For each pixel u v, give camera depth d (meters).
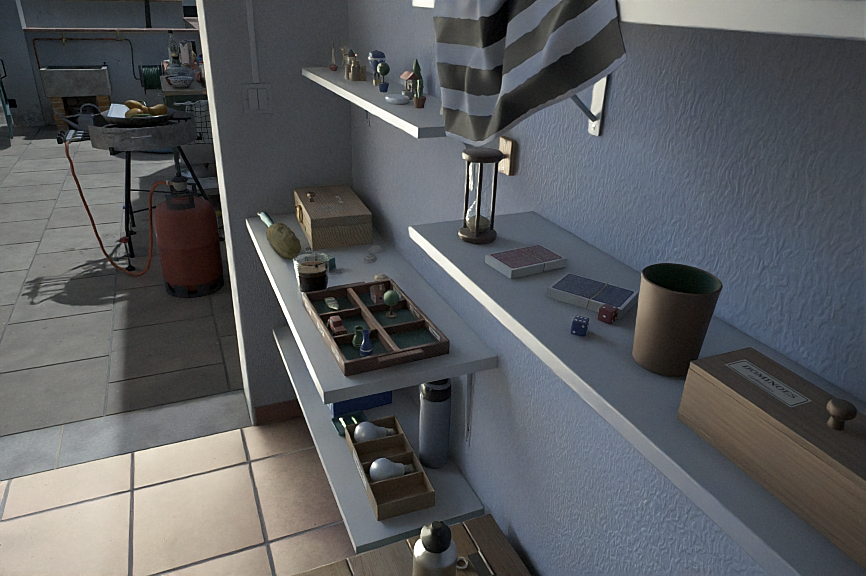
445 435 1.447
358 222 1.679
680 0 0.397
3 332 2.790
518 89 0.551
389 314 1.320
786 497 0.426
